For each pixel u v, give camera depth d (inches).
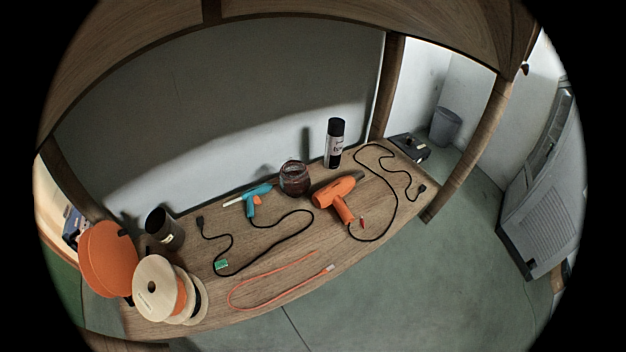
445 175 38.25
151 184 18.75
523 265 14.37
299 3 8.04
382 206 22.51
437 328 14.85
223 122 20.59
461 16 2.81
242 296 14.39
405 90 35.29
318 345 15.90
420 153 38.38
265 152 27.79
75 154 6.66
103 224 8.59
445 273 21.34
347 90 27.57
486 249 22.44
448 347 11.55
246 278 15.83
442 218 29.30
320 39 18.90
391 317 17.99
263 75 19.20
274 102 22.75
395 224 20.52
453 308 16.44
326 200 20.92
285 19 14.89
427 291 19.84
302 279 16.15
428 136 51.17
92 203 9.97
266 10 9.69
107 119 9.41
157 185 19.55
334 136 22.83
